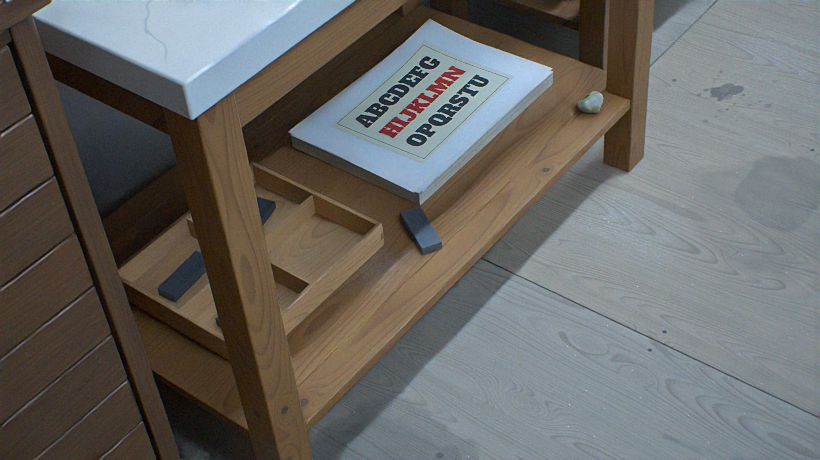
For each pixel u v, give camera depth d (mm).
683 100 2587
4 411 1459
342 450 1989
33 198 1368
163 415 1708
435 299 1984
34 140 1337
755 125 2508
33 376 1475
